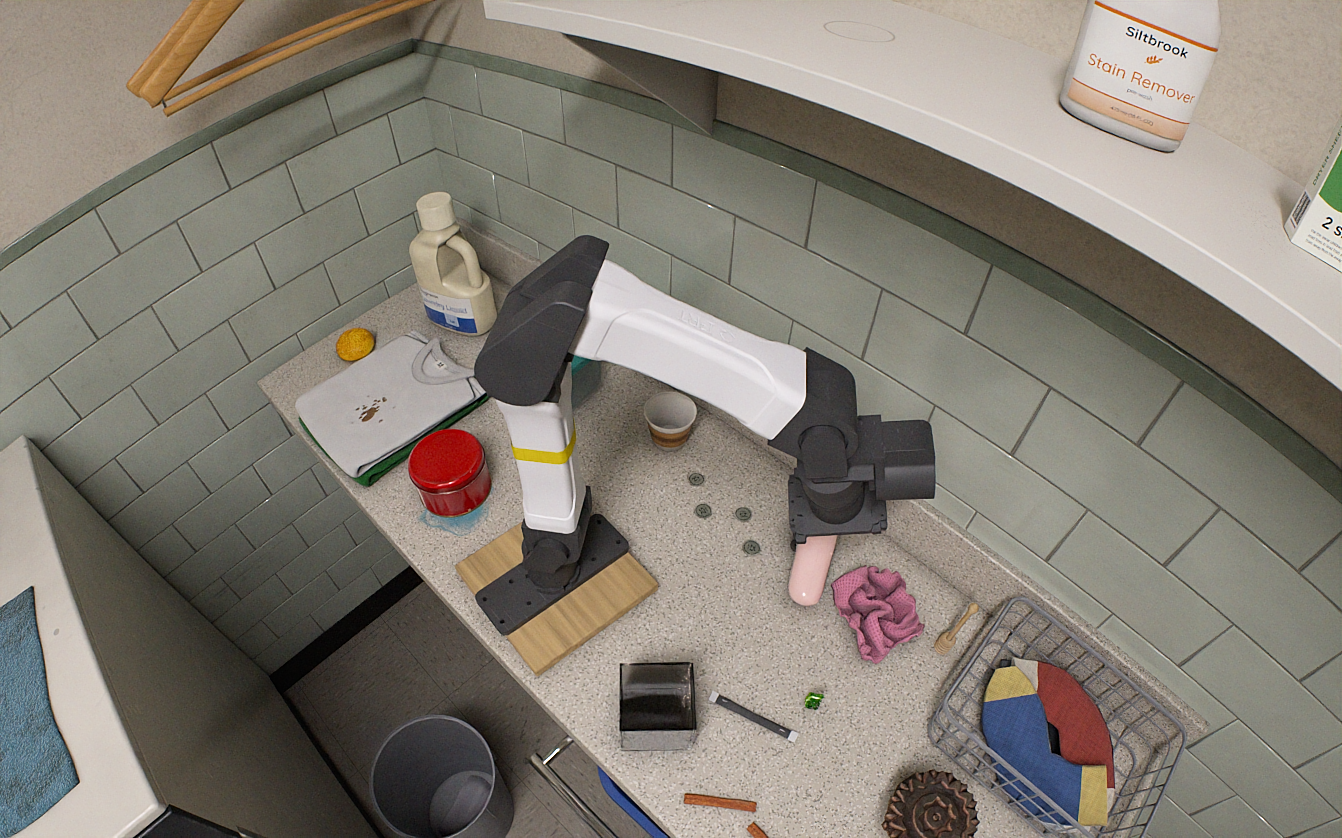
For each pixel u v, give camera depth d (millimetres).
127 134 767
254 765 955
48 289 810
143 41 698
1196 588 538
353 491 991
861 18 409
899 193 571
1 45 563
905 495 555
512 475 984
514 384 530
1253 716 536
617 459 985
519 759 1645
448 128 1072
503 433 1031
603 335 488
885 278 648
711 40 374
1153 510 541
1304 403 367
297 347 1210
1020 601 741
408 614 1898
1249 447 426
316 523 1519
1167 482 514
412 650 1834
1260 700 521
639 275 962
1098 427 548
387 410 1035
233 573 1417
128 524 1148
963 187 520
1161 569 565
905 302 649
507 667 828
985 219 523
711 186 748
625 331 485
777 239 727
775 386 495
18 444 862
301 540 1515
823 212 654
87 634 668
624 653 816
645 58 560
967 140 297
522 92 875
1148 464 522
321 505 1499
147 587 1075
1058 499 633
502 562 881
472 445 929
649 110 732
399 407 1036
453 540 928
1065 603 700
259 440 1272
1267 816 564
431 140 1130
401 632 1868
